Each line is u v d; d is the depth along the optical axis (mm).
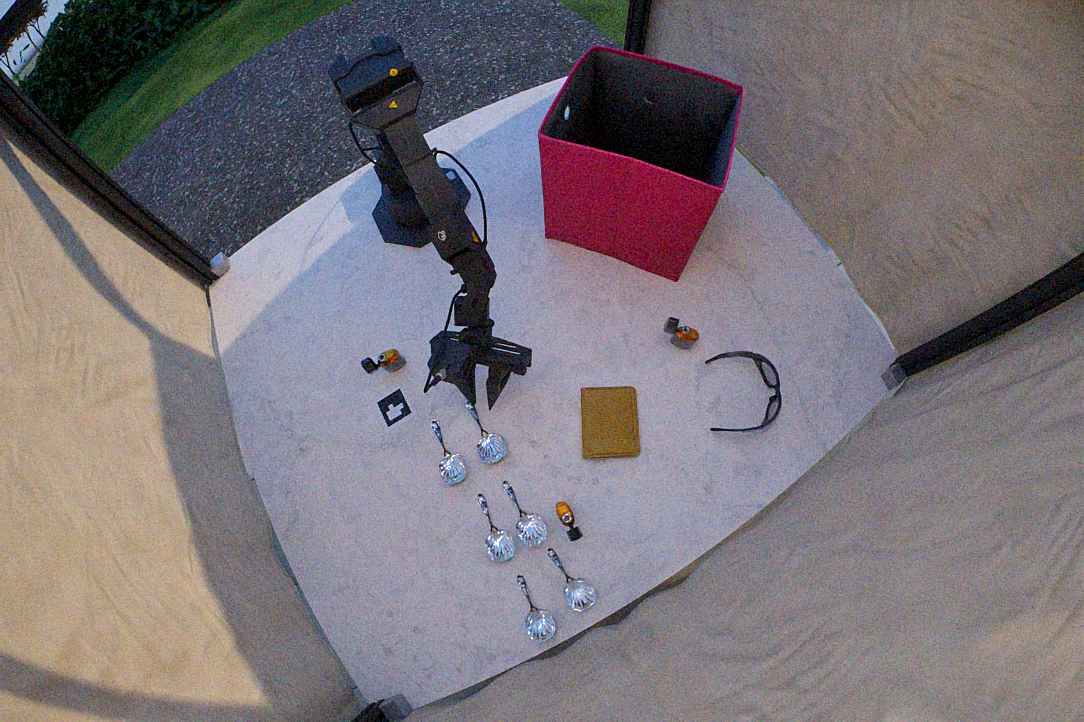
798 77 620
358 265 807
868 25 420
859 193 662
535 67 2189
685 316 777
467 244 505
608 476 702
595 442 697
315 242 825
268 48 2473
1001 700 90
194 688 292
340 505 682
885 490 425
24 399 221
